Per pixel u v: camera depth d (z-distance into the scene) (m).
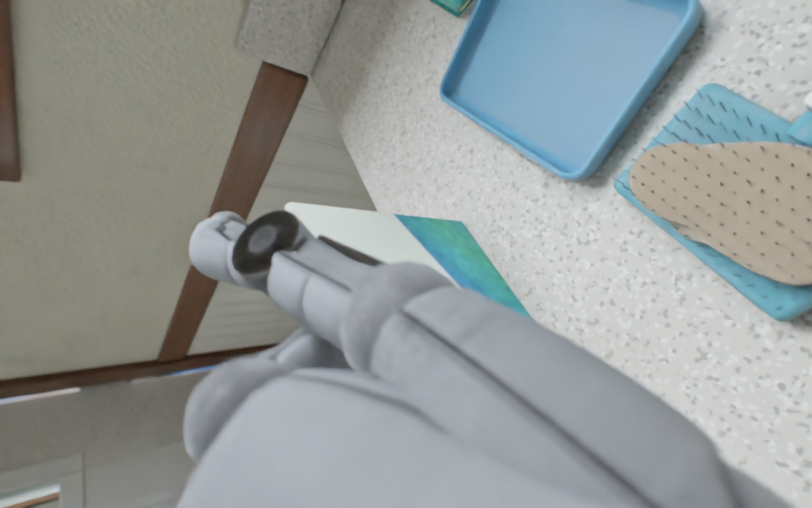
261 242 0.069
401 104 0.362
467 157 0.303
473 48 0.294
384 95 0.381
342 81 0.437
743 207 0.163
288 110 0.526
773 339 0.173
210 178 0.580
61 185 0.498
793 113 0.169
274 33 0.433
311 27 0.443
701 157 0.174
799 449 0.166
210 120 0.507
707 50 0.191
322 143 0.610
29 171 0.469
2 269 0.565
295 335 0.073
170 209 0.597
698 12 0.185
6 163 0.438
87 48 0.394
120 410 0.904
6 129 0.411
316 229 0.210
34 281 0.605
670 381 0.202
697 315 0.193
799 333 0.167
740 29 0.182
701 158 0.174
